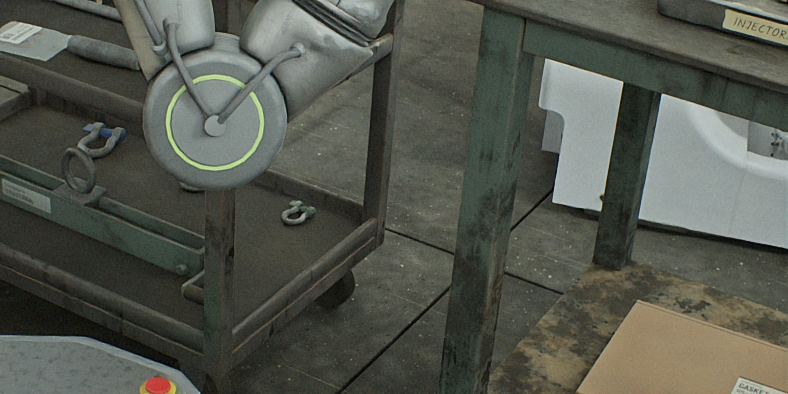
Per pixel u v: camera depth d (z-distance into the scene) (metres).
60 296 2.161
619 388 1.838
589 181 2.757
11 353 1.842
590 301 2.106
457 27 3.618
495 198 1.593
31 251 2.234
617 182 2.124
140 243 2.229
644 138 2.071
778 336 2.065
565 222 2.786
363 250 2.356
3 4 2.247
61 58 2.084
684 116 2.642
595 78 2.656
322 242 2.335
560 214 2.813
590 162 2.737
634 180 2.107
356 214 2.410
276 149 0.997
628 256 2.205
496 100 1.539
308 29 0.988
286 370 2.288
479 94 1.547
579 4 1.473
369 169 2.330
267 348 2.336
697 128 2.648
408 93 3.246
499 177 1.579
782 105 1.376
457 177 2.911
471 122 1.568
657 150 2.690
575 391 1.907
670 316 1.998
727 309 2.118
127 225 2.228
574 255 2.679
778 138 2.799
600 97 2.667
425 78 3.326
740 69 1.360
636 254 2.702
